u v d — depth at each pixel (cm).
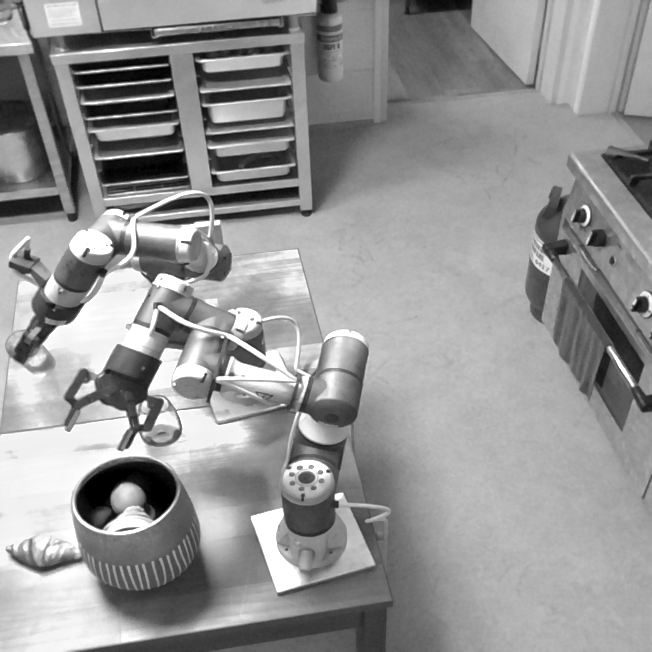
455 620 236.7
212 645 162.0
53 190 365.8
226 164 370.1
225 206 368.8
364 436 285.4
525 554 251.5
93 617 157.1
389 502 265.9
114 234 145.9
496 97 452.7
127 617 156.9
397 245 361.1
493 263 350.9
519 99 450.6
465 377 304.3
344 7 391.7
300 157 356.1
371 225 371.8
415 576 246.9
